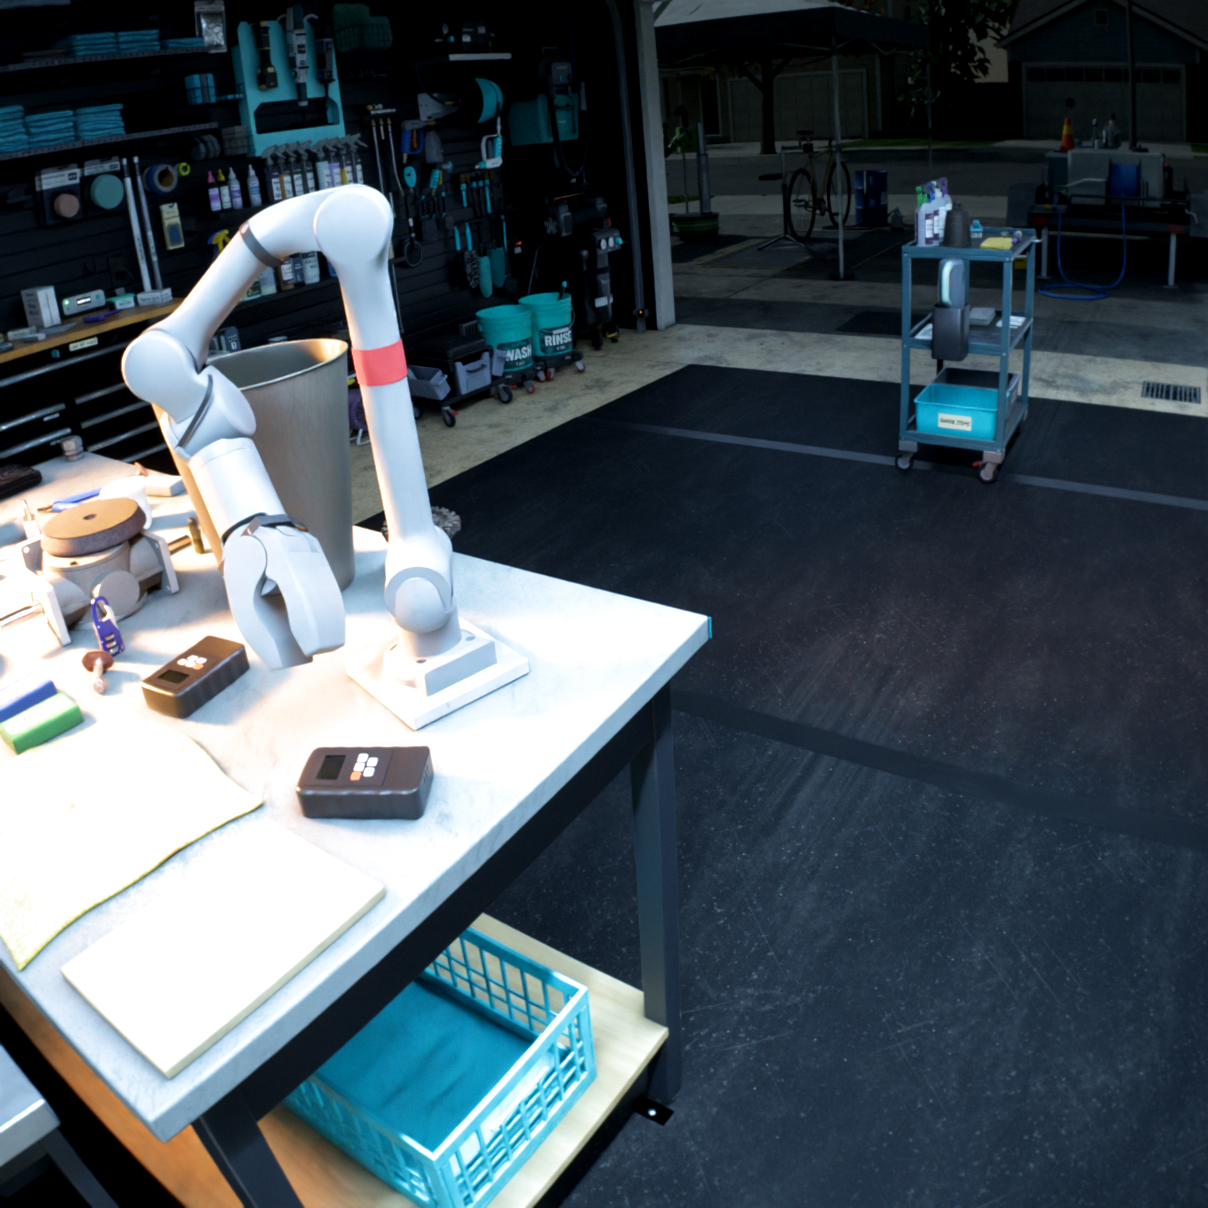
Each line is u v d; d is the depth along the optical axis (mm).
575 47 5894
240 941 638
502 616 1093
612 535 3320
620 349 5854
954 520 3114
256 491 839
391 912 674
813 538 3119
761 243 9497
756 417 4355
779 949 1573
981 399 3527
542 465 4055
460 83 4816
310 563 841
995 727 2065
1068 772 1871
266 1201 625
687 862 1816
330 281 4227
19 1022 1261
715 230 10155
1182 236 6522
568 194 5907
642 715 1022
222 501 831
